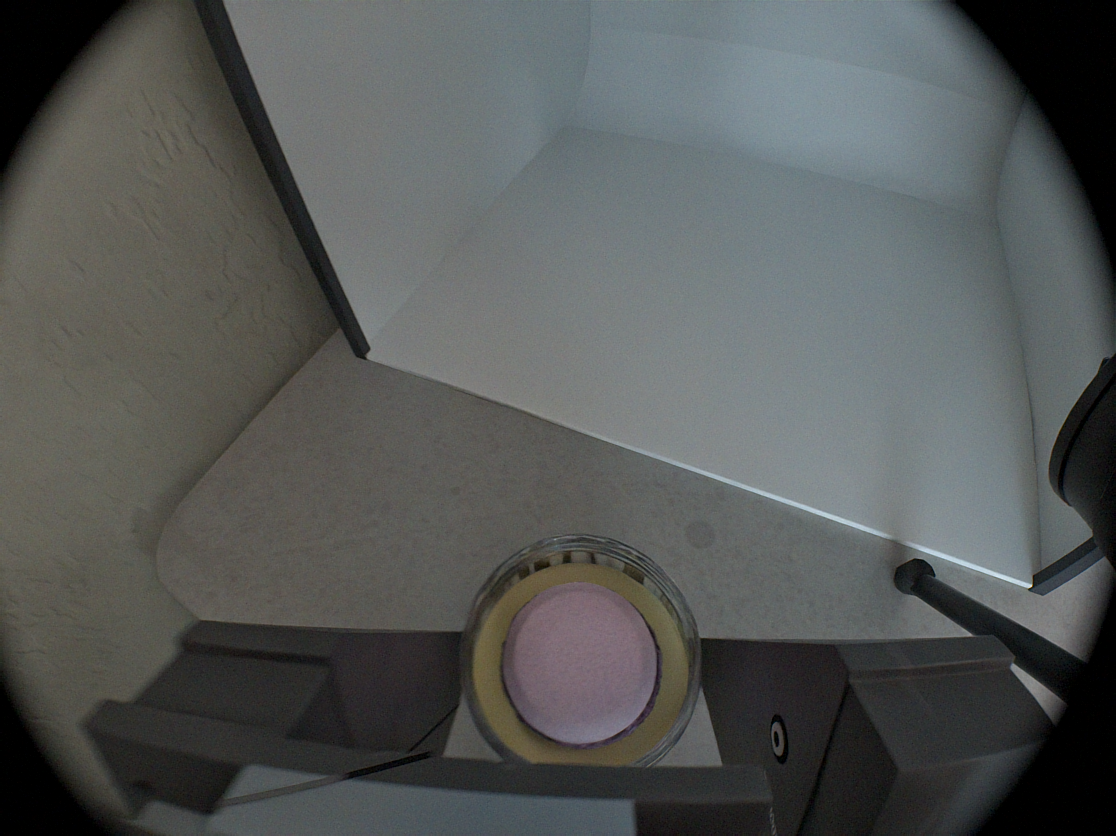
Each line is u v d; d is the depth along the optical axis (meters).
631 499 0.259
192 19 0.203
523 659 0.144
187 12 0.199
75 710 0.260
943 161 0.395
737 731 0.108
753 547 0.241
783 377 0.292
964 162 0.389
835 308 0.322
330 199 0.260
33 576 0.222
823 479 0.254
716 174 0.419
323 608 0.236
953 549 0.227
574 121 0.486
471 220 0.393
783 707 0.083
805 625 0.218
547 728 0.137
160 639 0.311
